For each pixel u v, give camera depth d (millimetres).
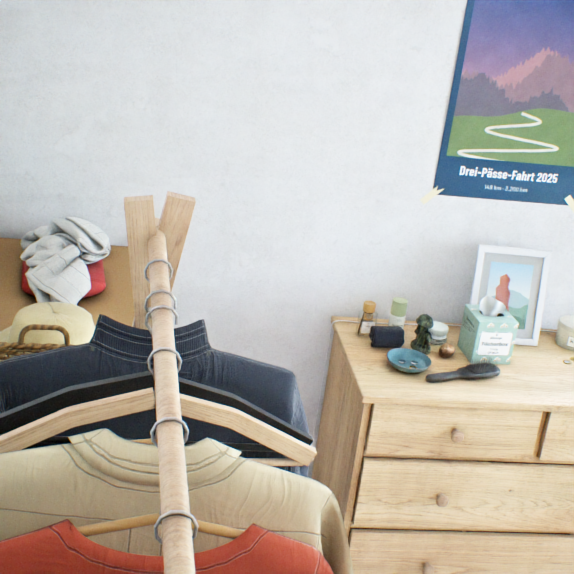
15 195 2938
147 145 2934
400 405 2799
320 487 1301
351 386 2949
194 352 1503
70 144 2905
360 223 3104
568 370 3050
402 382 2855
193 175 2983
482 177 3095
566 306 3298
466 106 3009
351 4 2863
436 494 2921
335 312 3201
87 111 2877
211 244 3067
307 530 1302
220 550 1140
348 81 2941
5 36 2776
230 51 2867
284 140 2980
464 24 2921
